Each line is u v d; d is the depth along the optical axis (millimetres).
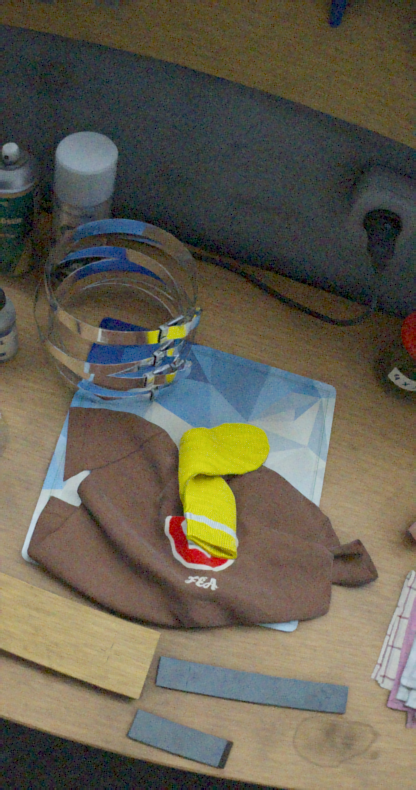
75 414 688
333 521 700
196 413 719
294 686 606
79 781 1263
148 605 604
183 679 590
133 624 593
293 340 793
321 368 783
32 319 734
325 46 523
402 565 692
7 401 685
